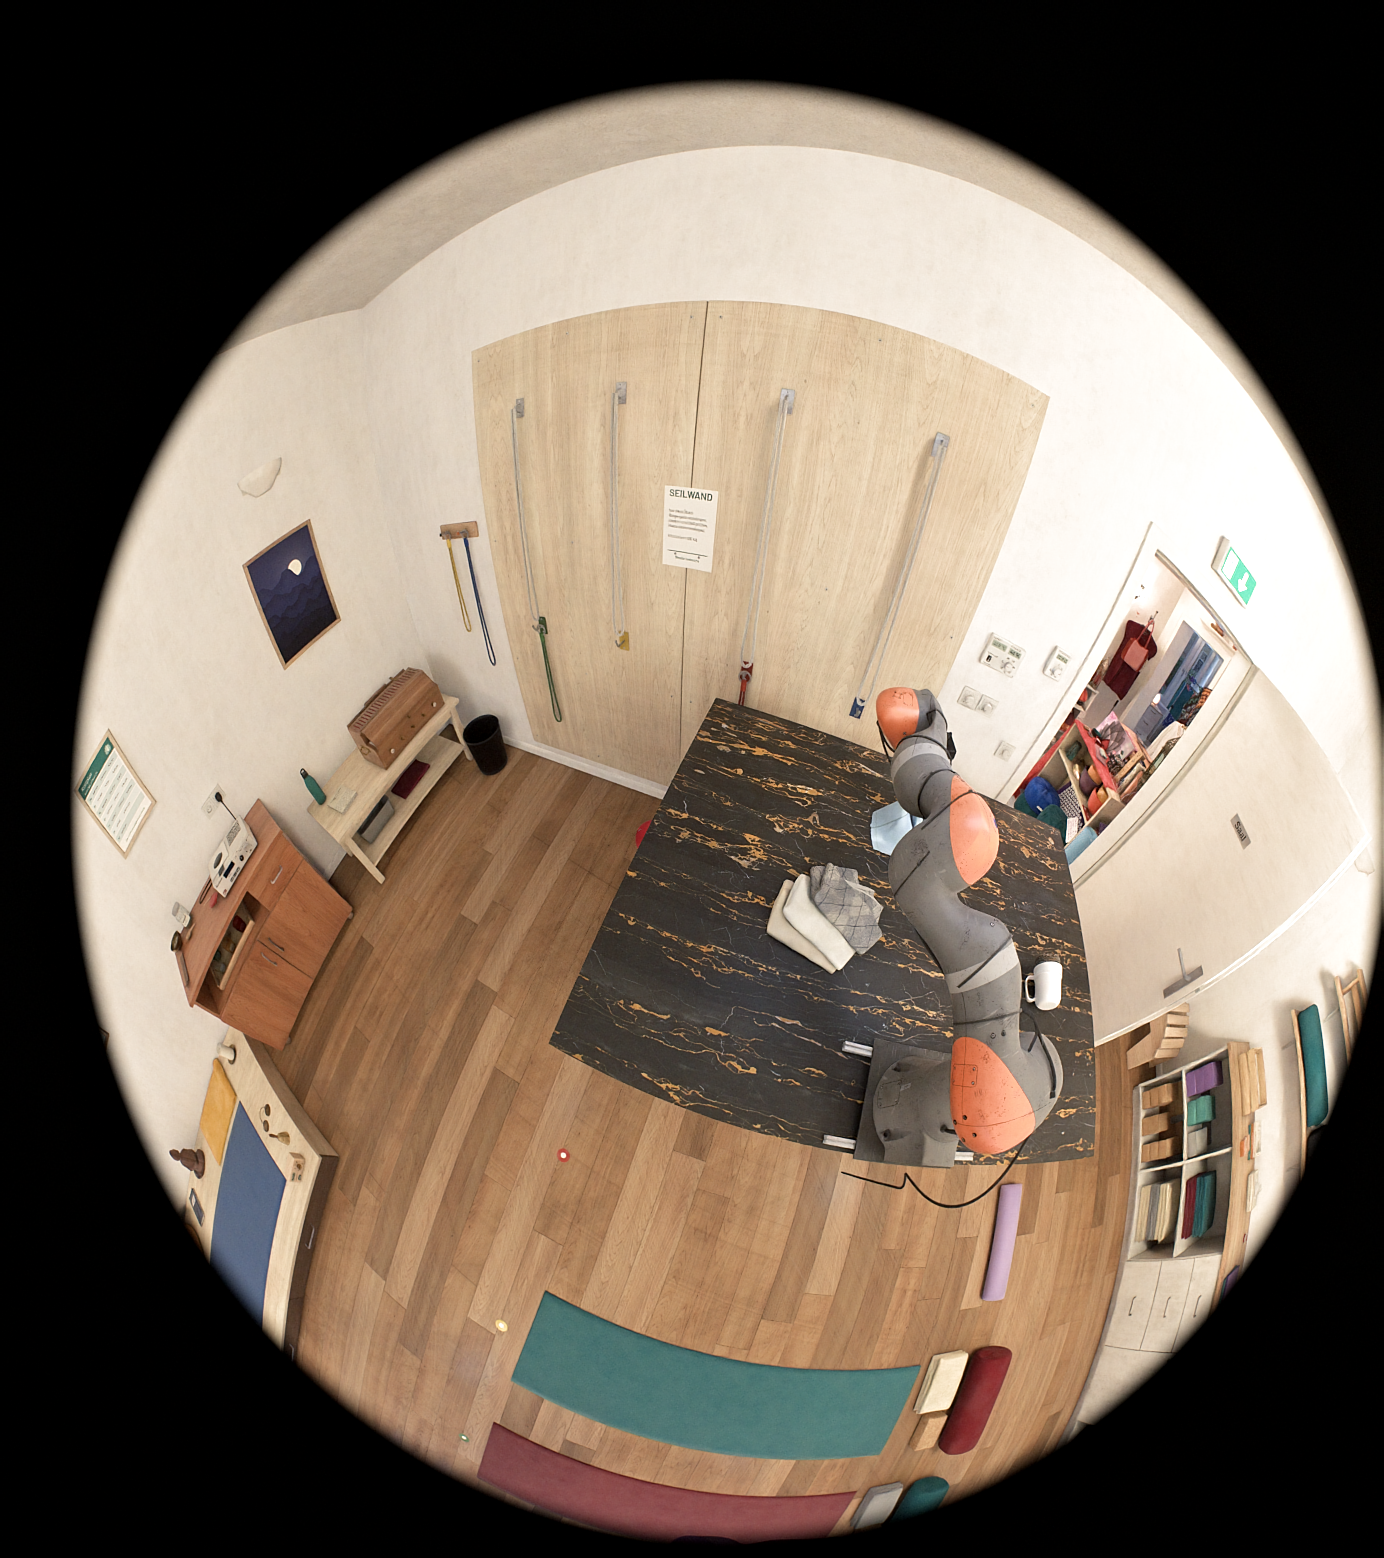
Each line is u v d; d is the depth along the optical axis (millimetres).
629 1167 1270
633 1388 585
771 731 1509
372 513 1307
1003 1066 433
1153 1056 1289
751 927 1037
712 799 1279
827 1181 1297
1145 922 1137
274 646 998
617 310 674
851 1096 792
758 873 1138
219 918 693
